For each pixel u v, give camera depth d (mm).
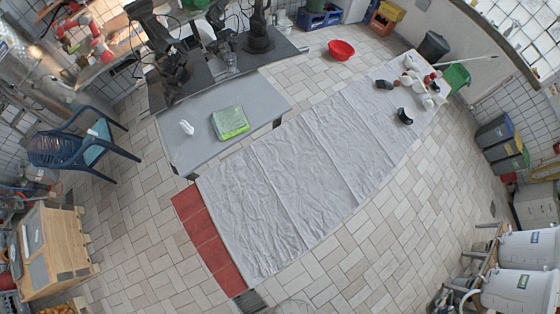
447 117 1787
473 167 1510
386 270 1158
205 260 568
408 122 783
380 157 728
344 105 827
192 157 687
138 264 1135
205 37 1137
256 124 746
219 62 892
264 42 828
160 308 1000
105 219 1253
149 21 407
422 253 1186
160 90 765
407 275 1120
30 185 1070
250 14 1998
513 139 1044
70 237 906
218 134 706
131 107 1738
